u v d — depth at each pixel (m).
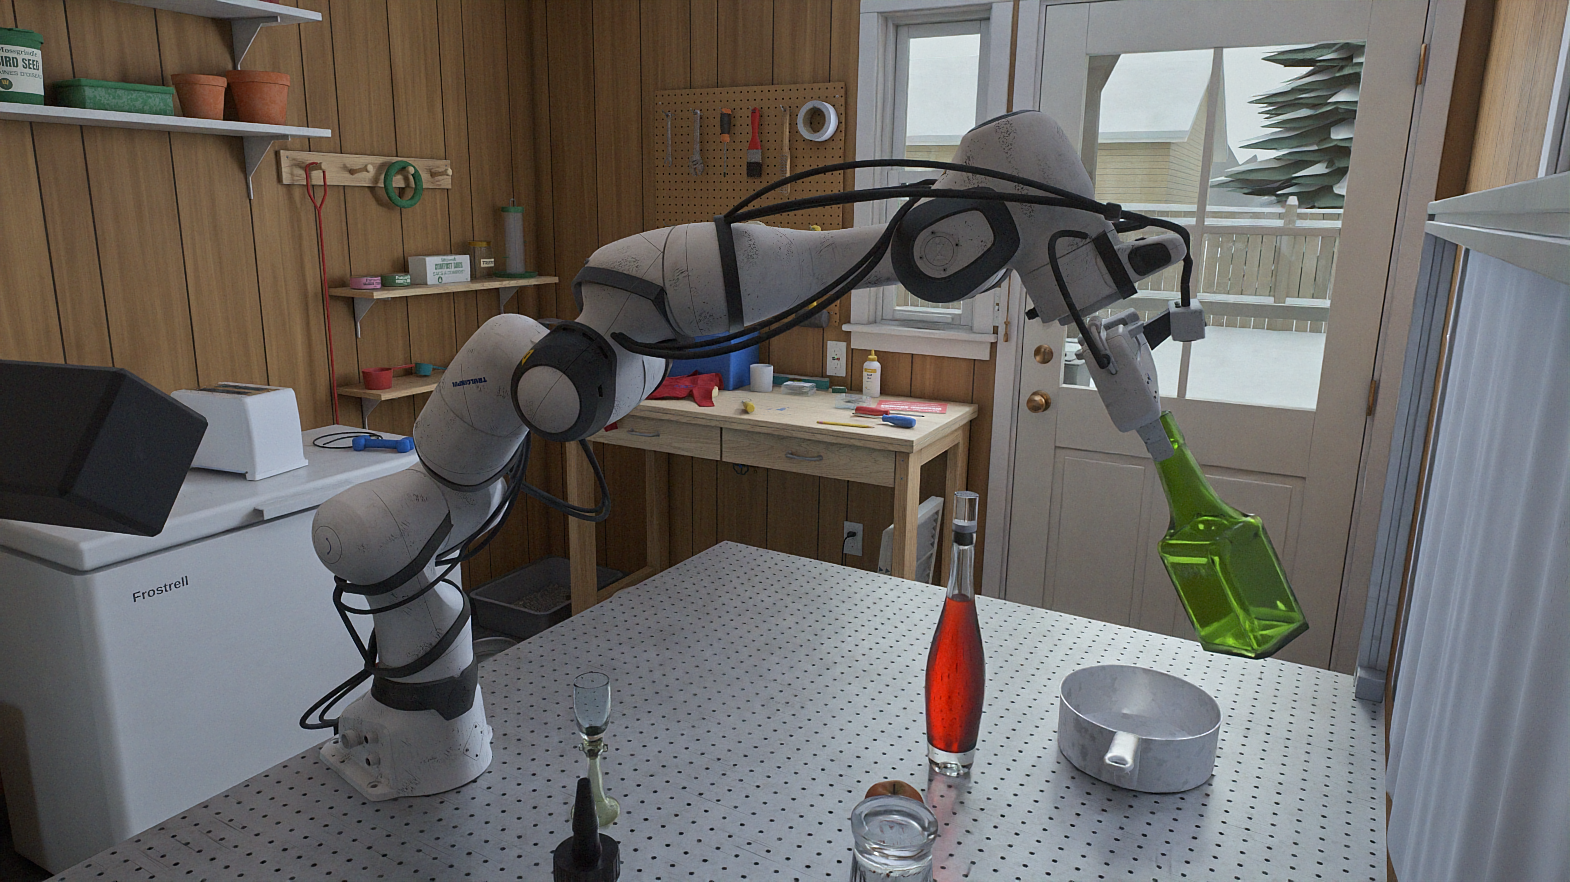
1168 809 1.195
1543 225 0.463
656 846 1.111
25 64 2.077
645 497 3.702
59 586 1.895
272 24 2.641
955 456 2.991
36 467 0.190
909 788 1.118
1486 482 0.829
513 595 3.702
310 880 1.047
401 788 1.194
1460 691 0.810
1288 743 1.348
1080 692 1.390
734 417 2.798
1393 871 2.033
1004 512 3.039
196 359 2.628
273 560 2.201
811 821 1.161
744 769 1.265
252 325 2.756
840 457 2.696
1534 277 0.740
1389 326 2.469
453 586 1.237
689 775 1.250
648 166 3.420
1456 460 1.041
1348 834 1.154
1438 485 1.165
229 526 2.097
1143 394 0.771
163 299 2.534
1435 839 0.835
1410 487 1.427
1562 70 1.409
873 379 3.090
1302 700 1.468
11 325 2.245
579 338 0.956
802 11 3.050
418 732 1.192
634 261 0.946
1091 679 1.395
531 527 3.877
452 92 3.278
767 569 1.960
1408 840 1.002
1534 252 0.414
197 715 2.087
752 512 3.488
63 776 2.038
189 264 2.582
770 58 3.130
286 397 2.336
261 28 2.677
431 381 3.148
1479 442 0.947
